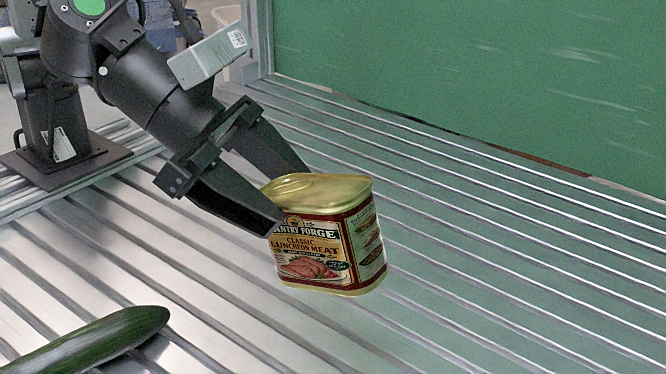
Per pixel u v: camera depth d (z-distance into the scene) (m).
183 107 0.519
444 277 0.715
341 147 0.973
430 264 0.746
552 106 0.900
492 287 0.702
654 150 0.832
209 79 0.527
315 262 0.528
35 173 0.847
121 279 0.709
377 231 0.526
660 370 0.612
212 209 0.508
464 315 0.664
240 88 1.149
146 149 0.928
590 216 0.817
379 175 0.899
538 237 0.779
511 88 0.924
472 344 0.630
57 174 0.845
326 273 0.526
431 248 0.759
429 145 0.973
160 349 0.623
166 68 0.525
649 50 0.790
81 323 0.652
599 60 0.834
